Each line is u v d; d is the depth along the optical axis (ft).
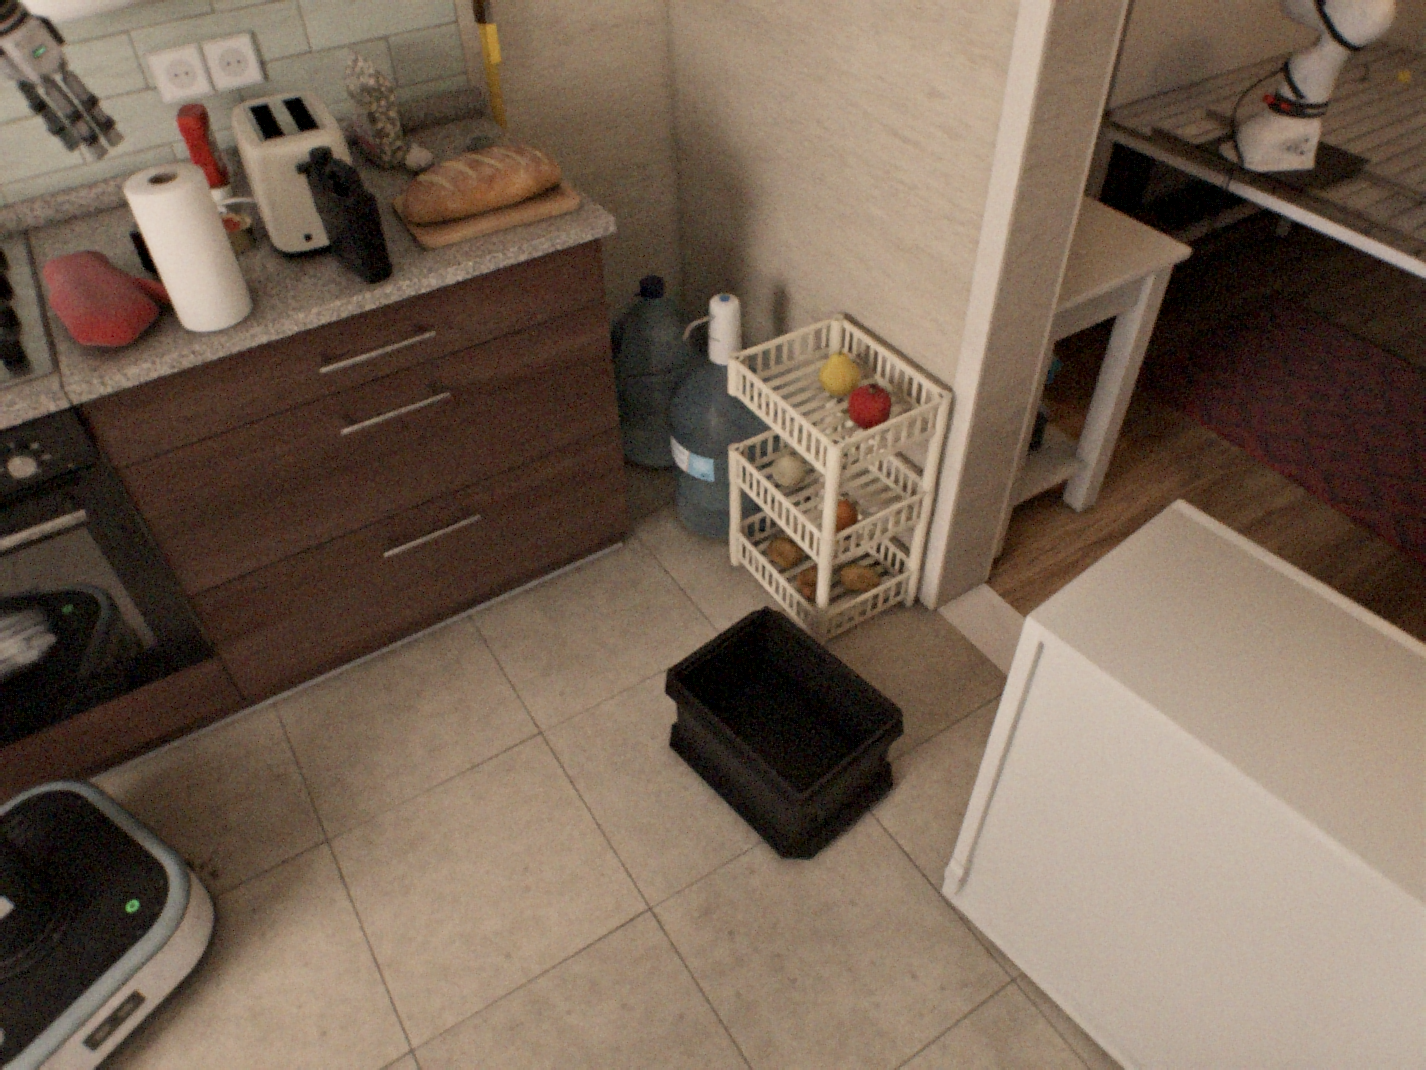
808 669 6.444
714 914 5.789
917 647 7.209
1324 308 10.454
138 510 5.321
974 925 5.714
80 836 5.447
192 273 4.728
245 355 5.153
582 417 6.697
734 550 7.694
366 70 5.950
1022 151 5.000
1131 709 3.959
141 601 5.551
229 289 4.889
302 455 5.689
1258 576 4.257
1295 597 4.166
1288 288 10.751
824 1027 5.319
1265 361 9.726
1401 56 9.541
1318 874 3.559
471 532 6.753
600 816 6.262
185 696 6.222
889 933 5.690
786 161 6.846
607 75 7.379
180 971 5.237
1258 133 7.393
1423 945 3.319
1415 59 9.541
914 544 7.049
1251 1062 4.352
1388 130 8.206
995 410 6.296
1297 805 3.458
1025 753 4.664
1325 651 3.954
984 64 5.032
